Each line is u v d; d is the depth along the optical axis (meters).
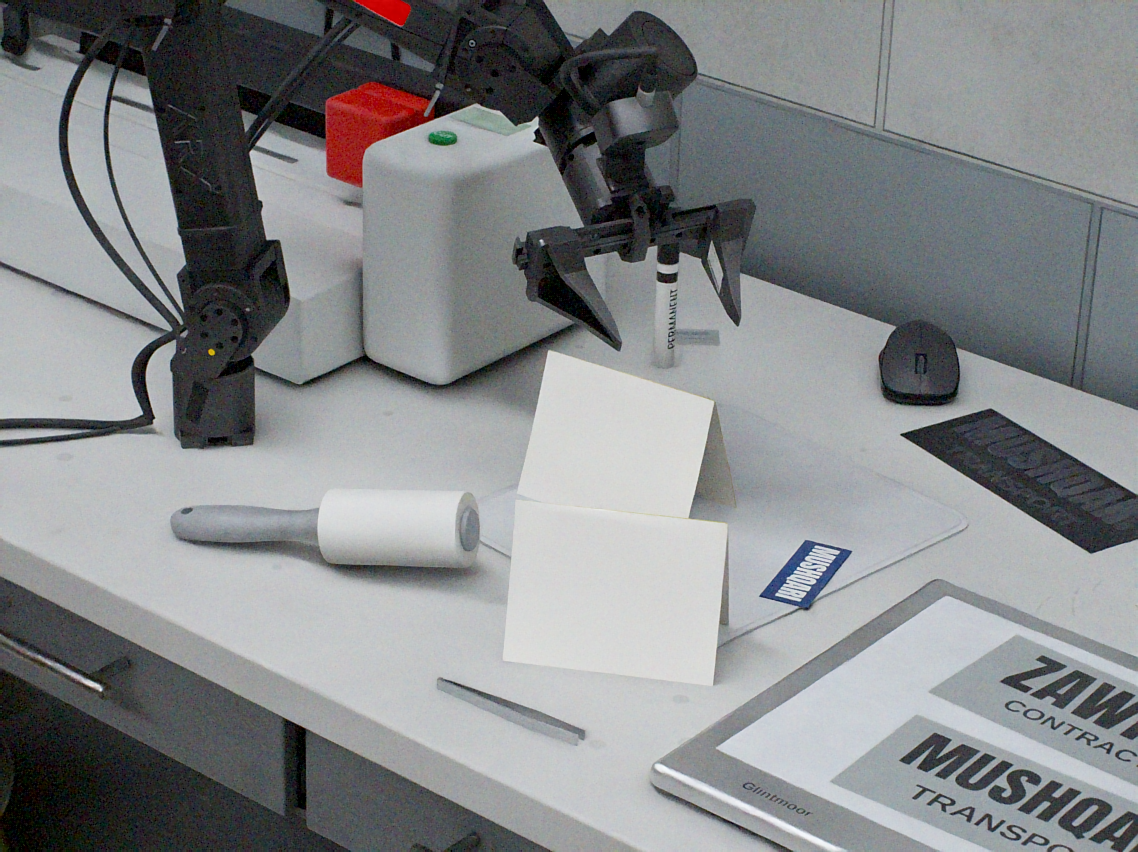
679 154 2.625
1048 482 2.267
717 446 2.173
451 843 2.030
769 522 2.195
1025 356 2.462
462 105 2.429
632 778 1.896
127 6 2.120
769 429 2.328
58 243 2.492
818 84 2.504
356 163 2.440
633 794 1.880
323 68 2.516
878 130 2.480
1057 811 1.835
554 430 2.205
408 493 2.089
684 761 1.876
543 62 2.087
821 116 2.513
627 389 2.172
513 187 2.339
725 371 2.423
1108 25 2.309
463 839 2.002
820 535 2.180
